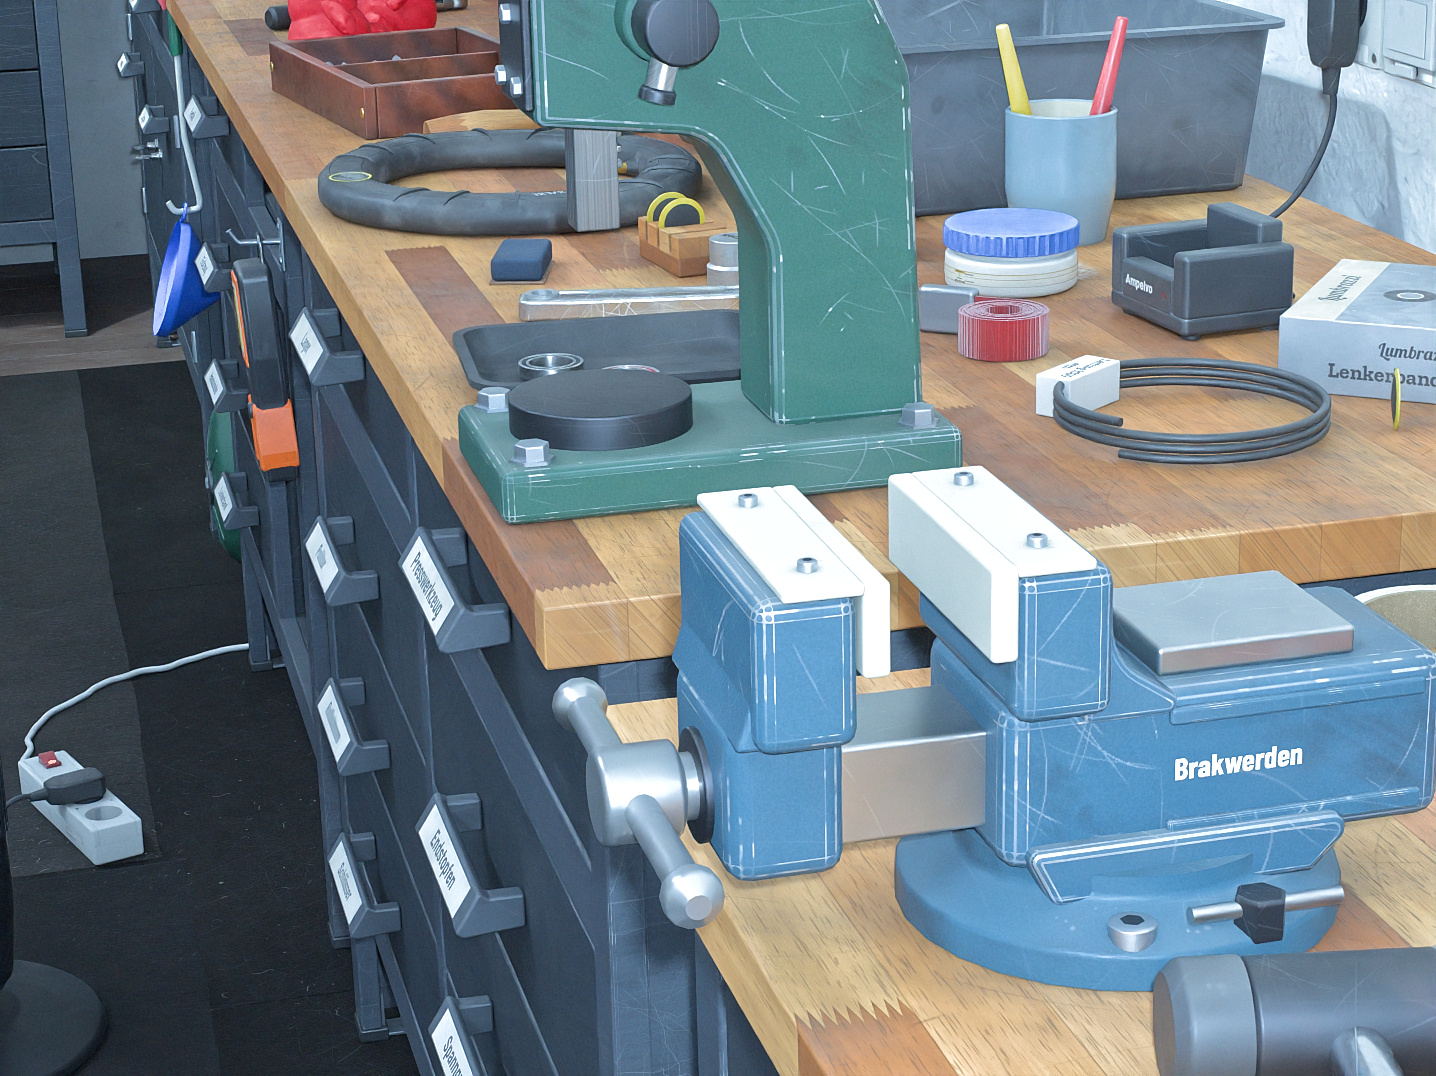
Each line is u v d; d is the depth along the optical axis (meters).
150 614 3.736
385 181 2.145
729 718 0.867
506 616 1.521
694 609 0.912
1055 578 0.859
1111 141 1.884
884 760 0.892
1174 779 0.901
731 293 1.733
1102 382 1.516
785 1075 0.890
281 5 2.973
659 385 1.414
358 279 1.854
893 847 0.992
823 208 1.370
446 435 1.499
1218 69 2.020
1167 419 1.497
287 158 2.273
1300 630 0.910
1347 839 0.989
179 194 4.046
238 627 3.680
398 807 2.137
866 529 1.331
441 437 1.496
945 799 0.902
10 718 3.381
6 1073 2.509
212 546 4.003
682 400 1.387
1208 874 0.899
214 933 2.826
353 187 2.015
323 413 2.381
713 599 0.885
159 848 3.023
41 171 5.087
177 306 3.744
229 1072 2.555
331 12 2.646
